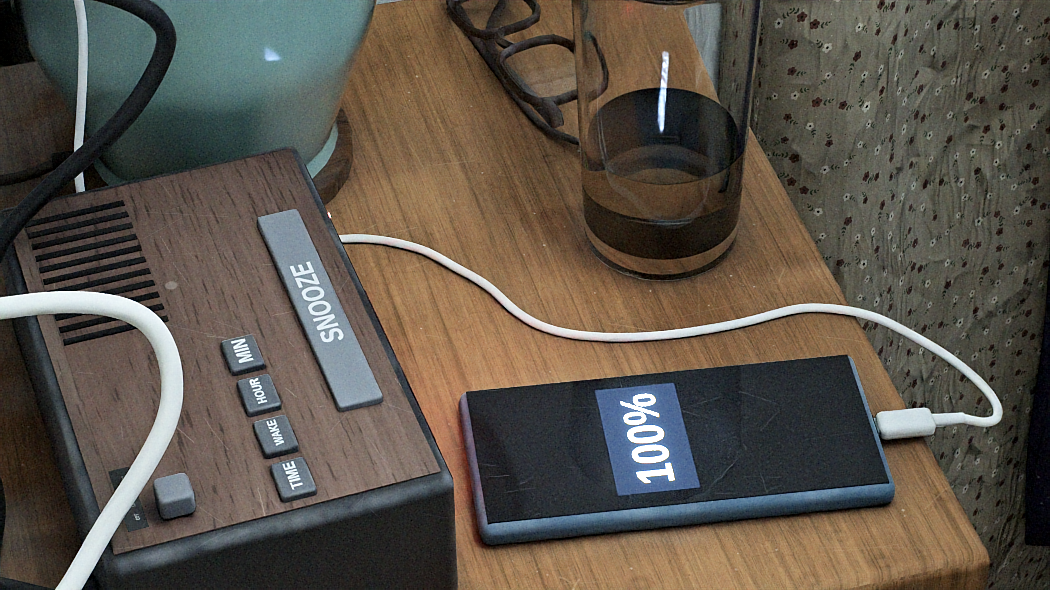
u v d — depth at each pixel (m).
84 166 0.966
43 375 0.947
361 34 1.059
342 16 1.039
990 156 1.408
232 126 1.041
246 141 1.053
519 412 0.997
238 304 0.967
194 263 0.985
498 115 1.154
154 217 1.005
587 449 0.982
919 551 0.957
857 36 1.321
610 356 1.037
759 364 1.016
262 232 0.995
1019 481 1.550
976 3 1.354
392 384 0.934
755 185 1.115
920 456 0.993
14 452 1.001
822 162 1.351
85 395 0.932
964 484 1.526
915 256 1.420
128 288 0.974
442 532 0.912
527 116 1.151
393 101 1.162
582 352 1.039
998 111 1.394
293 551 0.893
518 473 0.973
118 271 0.982
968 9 1.355
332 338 0.947
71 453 0.914
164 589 0.884
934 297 1.443
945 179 1.407
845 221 1.368
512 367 1.033
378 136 1.144
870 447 0.981
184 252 0.990
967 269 1.443
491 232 1.094
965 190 1.415
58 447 0.954
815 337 1.043
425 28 1.203
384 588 0.919
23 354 1.023
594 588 0.945
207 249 0.991
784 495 0.964
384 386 0.933
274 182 1.020
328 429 0.917
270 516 0.887
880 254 1.393
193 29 1.006
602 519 0.958
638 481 0.969
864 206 1.369
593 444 0.984
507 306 1.056
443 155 1.133
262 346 0.950
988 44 1.370
